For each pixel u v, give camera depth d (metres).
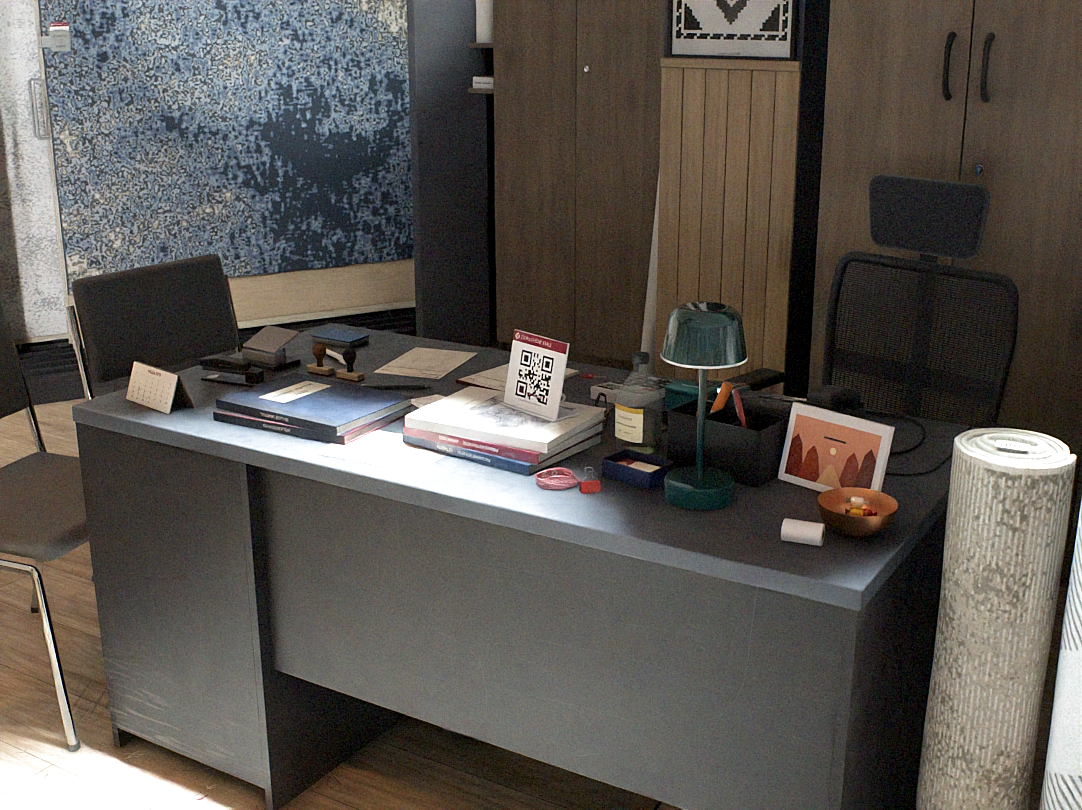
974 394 2.877
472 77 5.416
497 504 2.011
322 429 2.278
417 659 2.226
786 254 4.209
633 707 2.008
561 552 2.004
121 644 2.614
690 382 2.382
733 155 4.216
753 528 1.917
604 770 2.072
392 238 5.794
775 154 4.141
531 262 5.380
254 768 2.492
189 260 3.494
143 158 5.186
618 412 2.213
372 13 5.479
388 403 2.383
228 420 2.389
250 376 2.607
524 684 2.113
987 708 1.794
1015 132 3.186
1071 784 1.752
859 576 1.758
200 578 2.428
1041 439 1.787
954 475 1.775
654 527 1.922
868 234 3.450
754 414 2.139
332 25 5.412
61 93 4.975
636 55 4.893
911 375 2.984
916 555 1.966
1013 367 3.338
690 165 4.305
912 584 1.974
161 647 2.547
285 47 5.343
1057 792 1.776
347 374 2.650
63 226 5.110
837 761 1.807
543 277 5.368
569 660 2.051
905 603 1.955
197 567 2.424
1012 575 1.732
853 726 1.809
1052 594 1.762
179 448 2.364
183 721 2.572
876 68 3.325
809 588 1.758
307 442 2.290
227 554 2.370
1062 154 3.141
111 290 3.311
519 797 2.550
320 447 2.265
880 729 1.948
